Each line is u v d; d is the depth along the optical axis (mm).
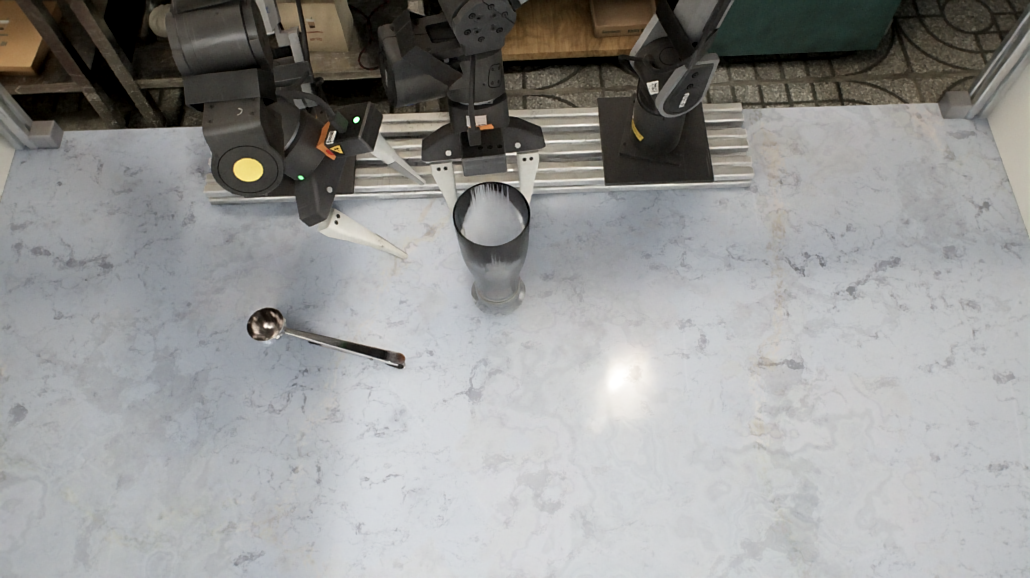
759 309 1003
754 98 2106
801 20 1985
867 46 2076
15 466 926
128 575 872
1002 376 961
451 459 924
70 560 879
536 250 1044
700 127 1083
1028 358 970
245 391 963
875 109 1139
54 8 1954
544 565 871
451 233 1057
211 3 670
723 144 1078
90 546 885
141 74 1907
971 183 1082
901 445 925
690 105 964
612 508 897
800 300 1008
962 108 1109
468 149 789
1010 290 1011
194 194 1088
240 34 673
